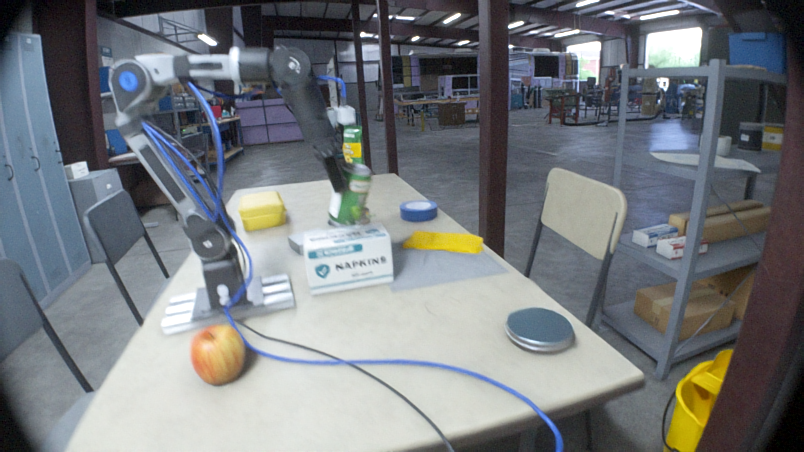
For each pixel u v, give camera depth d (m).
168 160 0.574
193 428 0.434
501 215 1.771
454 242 0.957
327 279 0.743
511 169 5.441
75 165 2.774
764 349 0.605
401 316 0.655
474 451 1.189
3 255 1.844
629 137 8.198
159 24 6.236
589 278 2.240
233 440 0.418
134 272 2.705
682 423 0.971
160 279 2.571
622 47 22.279
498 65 1.556
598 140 7.894
